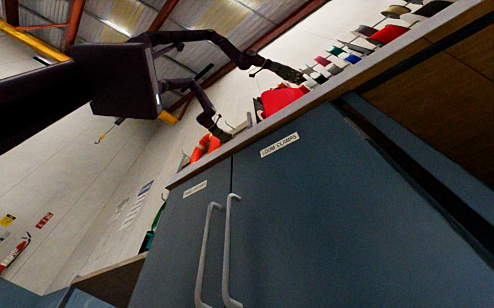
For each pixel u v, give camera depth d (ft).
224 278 0.870
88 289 3.307
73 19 14.903
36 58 12.425
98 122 14.880
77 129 13.525
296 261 0.797
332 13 7.156
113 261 5.242
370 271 0.629
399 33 3.187
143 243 2.953
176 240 1.447
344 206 0.819
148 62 1.934
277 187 1.141
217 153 1.934
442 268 0.537
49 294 6.765
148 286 1.303
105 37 16.455
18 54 16.563
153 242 1.645
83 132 13.563
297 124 1.430
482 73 1.190
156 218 4.833
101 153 12.950
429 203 0.649
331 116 1.247
